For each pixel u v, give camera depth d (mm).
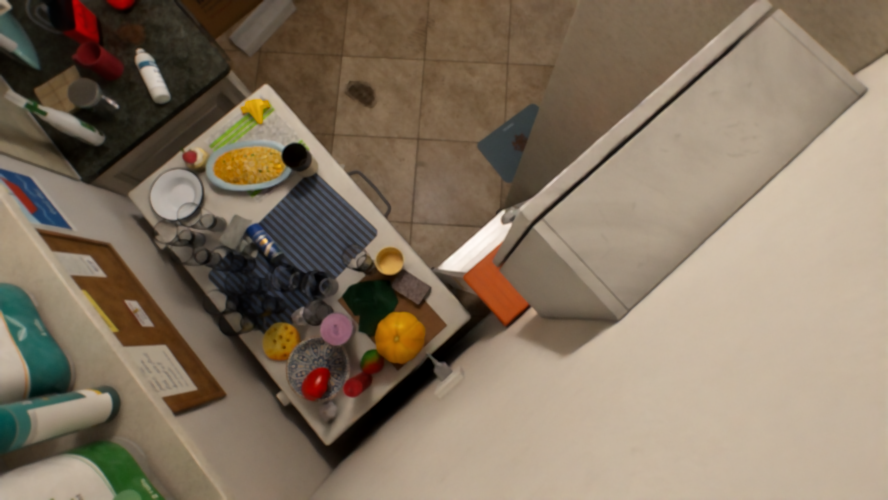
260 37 2482
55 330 699
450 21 2532
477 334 1810
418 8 2548
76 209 1345
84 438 675
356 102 2472
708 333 243
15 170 1232
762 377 175
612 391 275
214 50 1550
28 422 535
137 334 1139
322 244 1495
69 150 1496
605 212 408
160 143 1626
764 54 427
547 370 442
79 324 700
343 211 1510
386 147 2433
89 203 1433
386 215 1526
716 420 174
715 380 198
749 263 283
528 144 1499
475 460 369
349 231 1500
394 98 2472
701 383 205
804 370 160
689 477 158
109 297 1154
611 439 225
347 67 2503
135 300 1239
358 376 1323
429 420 769
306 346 1434
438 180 2401
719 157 414
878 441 116
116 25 1559
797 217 287
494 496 276
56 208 1259
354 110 2466
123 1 1515
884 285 166
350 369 1437
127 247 1431
